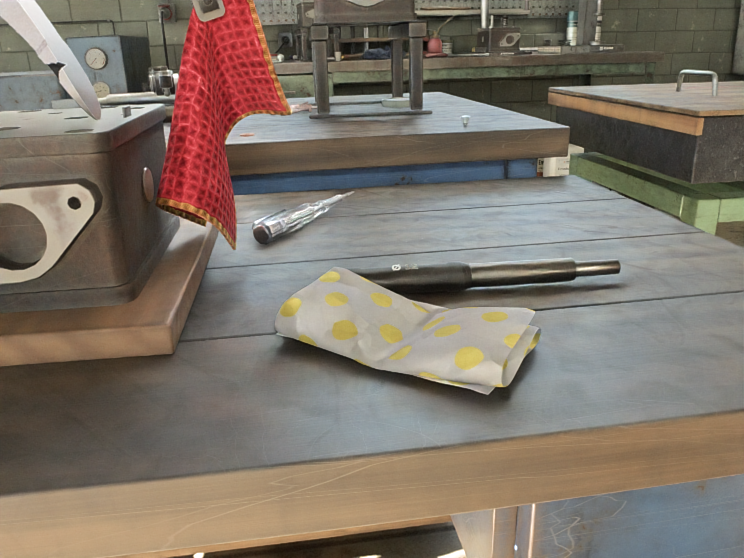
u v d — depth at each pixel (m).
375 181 0.871
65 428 0.312
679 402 0.318
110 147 0.383
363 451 0.288
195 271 0.479
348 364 0.367
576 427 0.301
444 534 1.346
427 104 1.200
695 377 0.341
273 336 0.405
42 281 0.400
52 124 0.427
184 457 0.288
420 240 0.590
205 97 0.504
